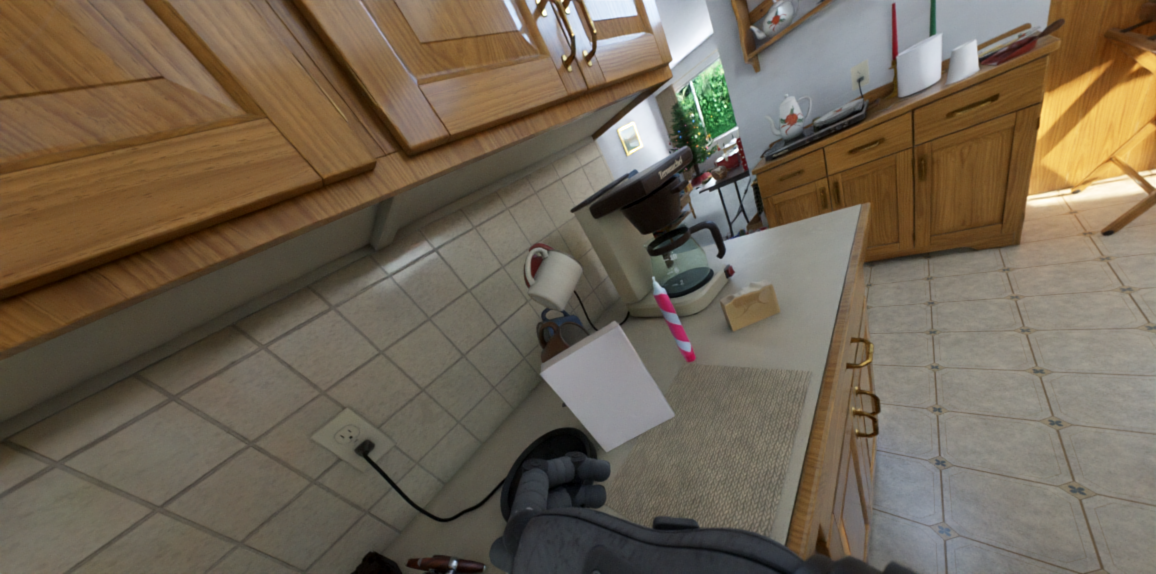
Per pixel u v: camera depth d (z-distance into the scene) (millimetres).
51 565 346
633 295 770
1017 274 1279
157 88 219
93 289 210
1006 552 732
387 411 566
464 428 663
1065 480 774
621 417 443
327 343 509
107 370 368
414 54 333
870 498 799
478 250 687
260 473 456
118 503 375
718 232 630
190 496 412
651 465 406
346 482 525
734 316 532
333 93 297
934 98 1234
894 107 1344
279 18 273
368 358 547
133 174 209
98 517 366
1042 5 1192
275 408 468
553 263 518
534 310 787
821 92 1693
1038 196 1555
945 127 1276
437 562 395
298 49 281
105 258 207
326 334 509
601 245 718
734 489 326
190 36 228
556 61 459
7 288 182
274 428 467
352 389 532
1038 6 1198
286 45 275
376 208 403
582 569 80
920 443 989
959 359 1131
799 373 401
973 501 827
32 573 338
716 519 312
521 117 440
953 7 1302
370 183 317
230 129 239
